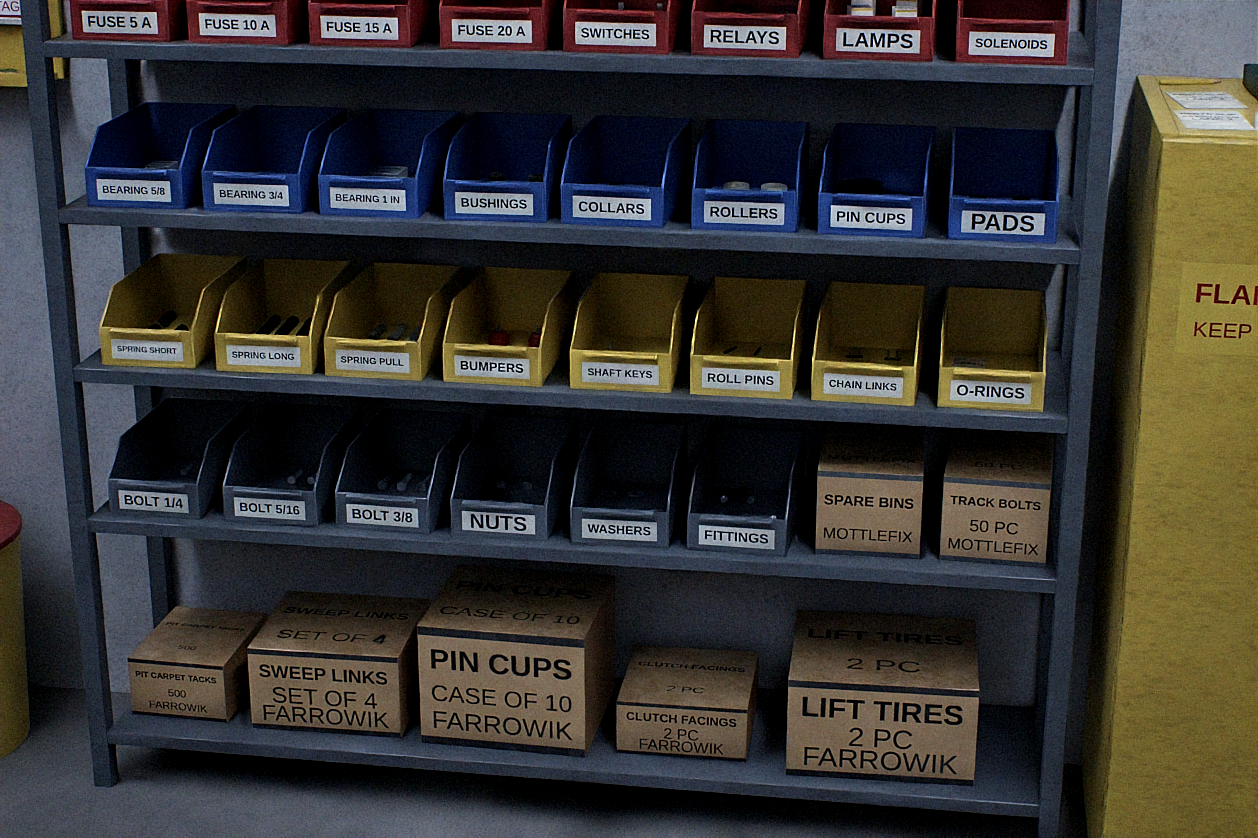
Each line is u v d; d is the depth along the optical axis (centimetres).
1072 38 293.2
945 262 313.6
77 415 309.5
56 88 327.0
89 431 345.8
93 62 324.6
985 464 299.9
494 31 282.7
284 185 294.7
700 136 313.3
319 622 331.9
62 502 351.0
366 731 325.1
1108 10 266.8
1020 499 294.3
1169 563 277.0
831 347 314.6
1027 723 329.2
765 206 284.7
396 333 317.1
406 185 291.8
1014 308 309.0
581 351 295.8
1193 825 288.9
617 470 327.5
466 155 304.5
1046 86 302.7
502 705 318.4
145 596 354.4
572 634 313.7
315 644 324.3
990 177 303.2
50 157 296.5
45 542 354.1
